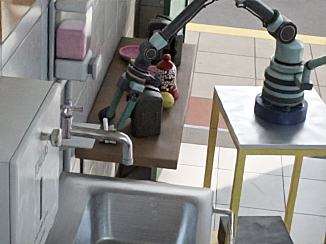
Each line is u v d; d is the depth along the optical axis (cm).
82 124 194.5
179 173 378.5
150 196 197.0
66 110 163.8
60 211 187.4
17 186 104.4
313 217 352.6
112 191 197.6
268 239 278.0
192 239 191.1
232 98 263.4
